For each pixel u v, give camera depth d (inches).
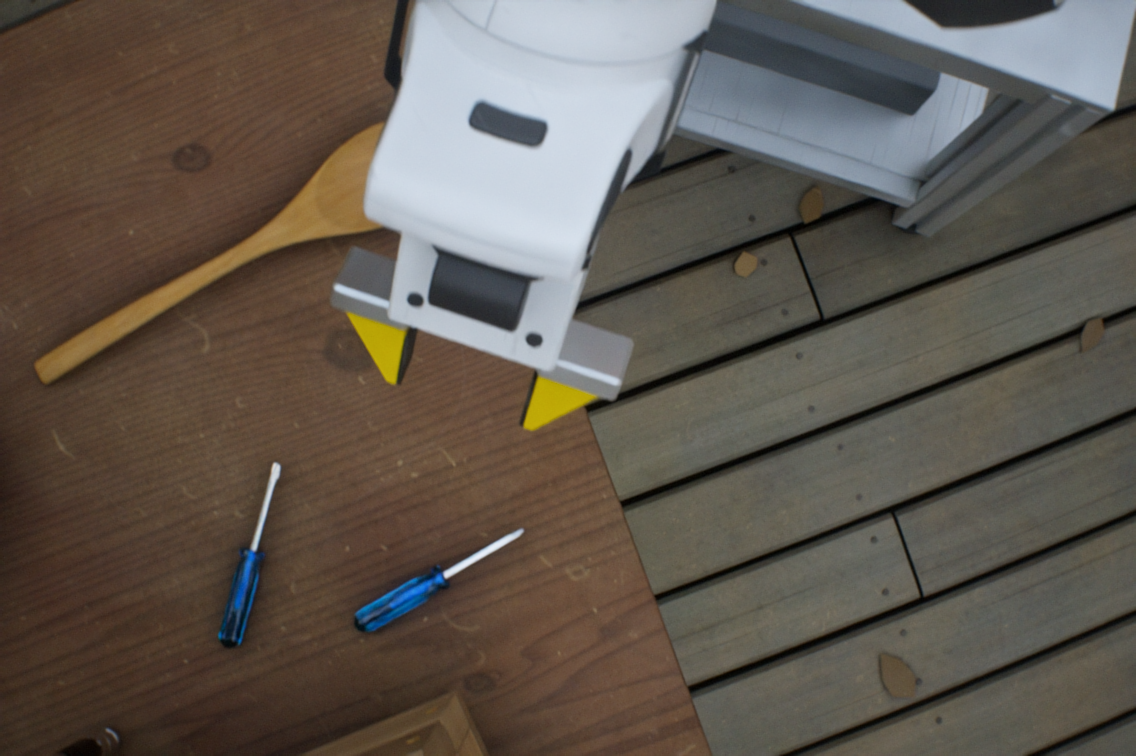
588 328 23.21
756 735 58.98
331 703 28.94
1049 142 41.54
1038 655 59.60
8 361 29.35
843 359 59.65
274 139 29.50
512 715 28.89
